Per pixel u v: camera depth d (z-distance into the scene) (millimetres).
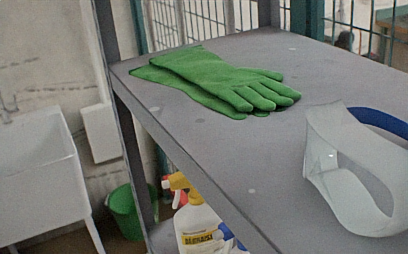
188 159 432
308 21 802
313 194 351
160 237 924
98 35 696
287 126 465
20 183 1456
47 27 1813
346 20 2691
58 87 1967
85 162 2222
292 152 415
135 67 704
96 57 1944
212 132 469
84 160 2213
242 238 357
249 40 782
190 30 2179
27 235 1582
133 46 2065
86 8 1808
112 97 750
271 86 542
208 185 398
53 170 1501
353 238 298
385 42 2866
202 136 463
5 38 1738
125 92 634
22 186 1466
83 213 1668
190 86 597
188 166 440
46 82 1926
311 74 599
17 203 1489
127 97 631
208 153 430
